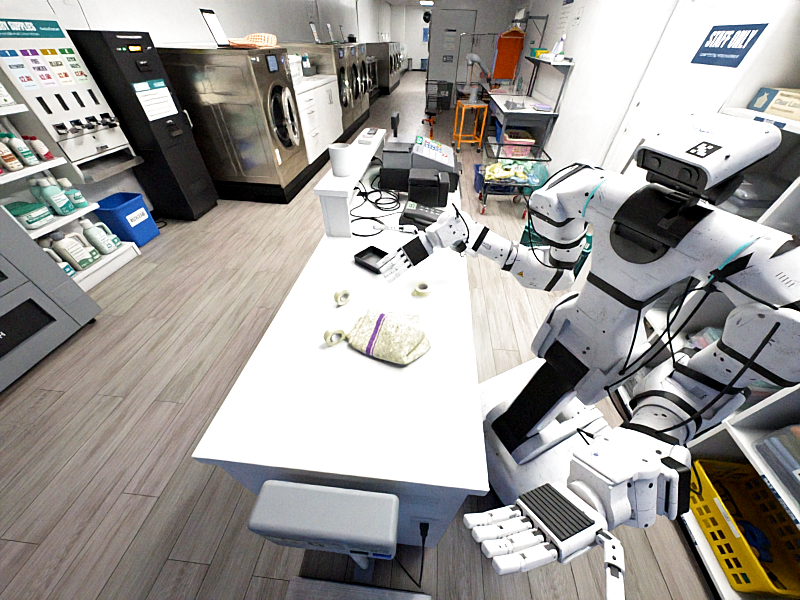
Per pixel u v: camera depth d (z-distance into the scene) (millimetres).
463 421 632
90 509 1243
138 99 2383
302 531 464
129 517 1226
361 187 1589
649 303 580
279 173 3273
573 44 3428
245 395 665
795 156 1224
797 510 863
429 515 738
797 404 927
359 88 5732
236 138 3062
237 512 1248
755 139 374
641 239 509
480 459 576
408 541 1053
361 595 1012
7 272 1543
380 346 735
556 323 792
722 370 538
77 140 2190
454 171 1499
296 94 3485
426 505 671
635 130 2667
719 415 549
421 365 738
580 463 415
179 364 1791
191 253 2682
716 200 428
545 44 4363
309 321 841
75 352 1839
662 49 2152
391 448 587
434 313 877
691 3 2110
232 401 654
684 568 1148
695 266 456
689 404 543
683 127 432
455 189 1545
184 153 2876
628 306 583
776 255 390
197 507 1257
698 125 422
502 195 3850
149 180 2845
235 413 634
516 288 2417
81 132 2211
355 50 5719
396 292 945
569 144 3321
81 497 1274
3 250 1522
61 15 2227
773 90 1059
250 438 595
